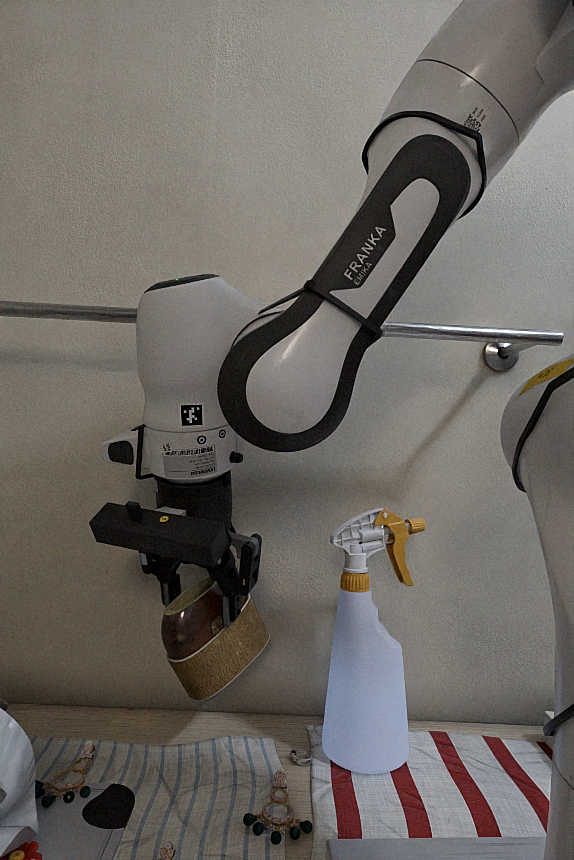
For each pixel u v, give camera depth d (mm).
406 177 373
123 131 672
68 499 664
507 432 377
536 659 670
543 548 322
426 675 667
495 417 674
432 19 680
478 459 672
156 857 424
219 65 675
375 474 670
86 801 480
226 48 675
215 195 672
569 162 680
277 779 516
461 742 613
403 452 671
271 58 676
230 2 676
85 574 663
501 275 676
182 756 559
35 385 665
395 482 670
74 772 525
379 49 678
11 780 391
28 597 661
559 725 299
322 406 388
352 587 571
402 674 570
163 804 486
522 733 642
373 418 671
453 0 681
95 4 674
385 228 375
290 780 531
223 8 676
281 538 667
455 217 396
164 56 674
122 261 669
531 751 602
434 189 377
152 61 674
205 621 559
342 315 381
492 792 527
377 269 379
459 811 496
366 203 378
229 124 674
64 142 671
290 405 381
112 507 498
